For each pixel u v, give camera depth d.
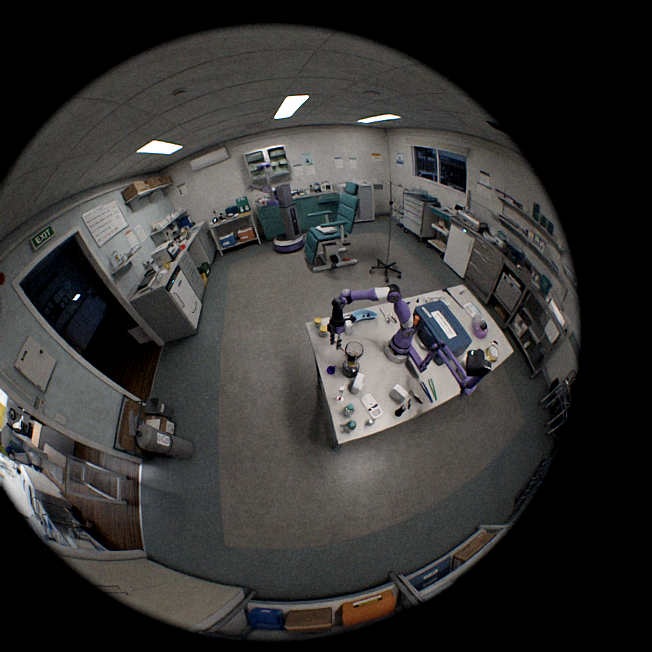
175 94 0.411
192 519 1.084
